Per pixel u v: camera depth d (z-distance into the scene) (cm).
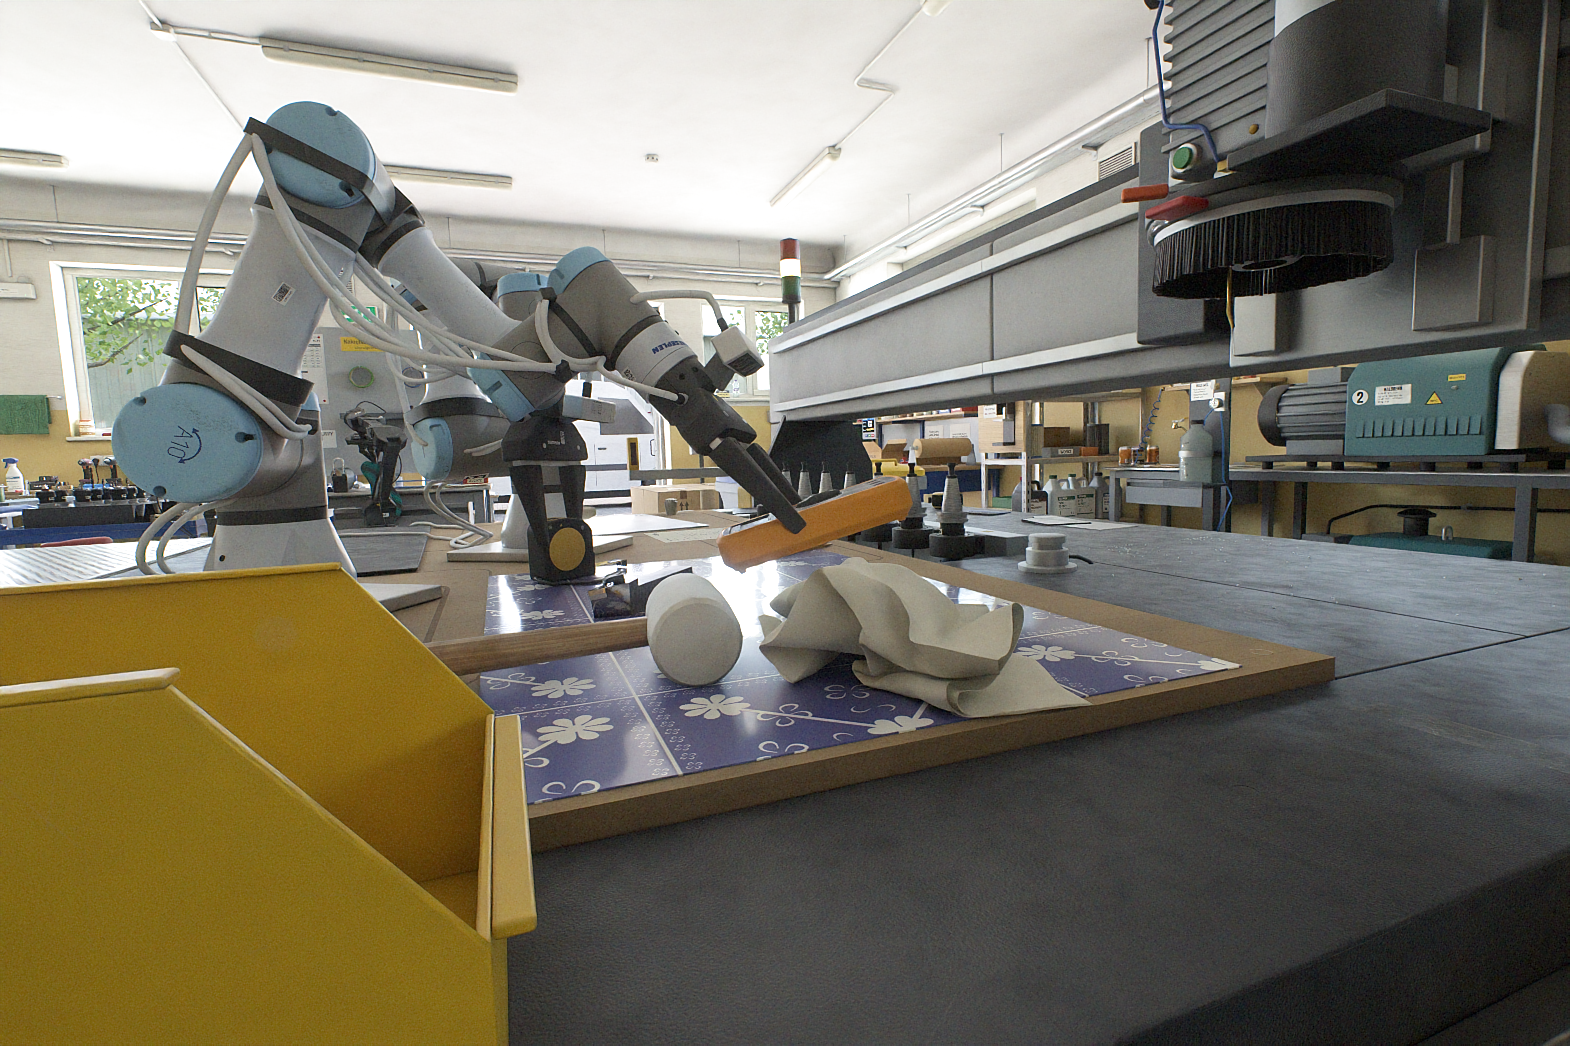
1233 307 82.2
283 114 55.3
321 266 57.1
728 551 62.2
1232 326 64.6
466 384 103.4
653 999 21.9
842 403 186.1
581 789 32.5
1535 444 252.8
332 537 72.5
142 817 12.2
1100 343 103.6
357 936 13.6
